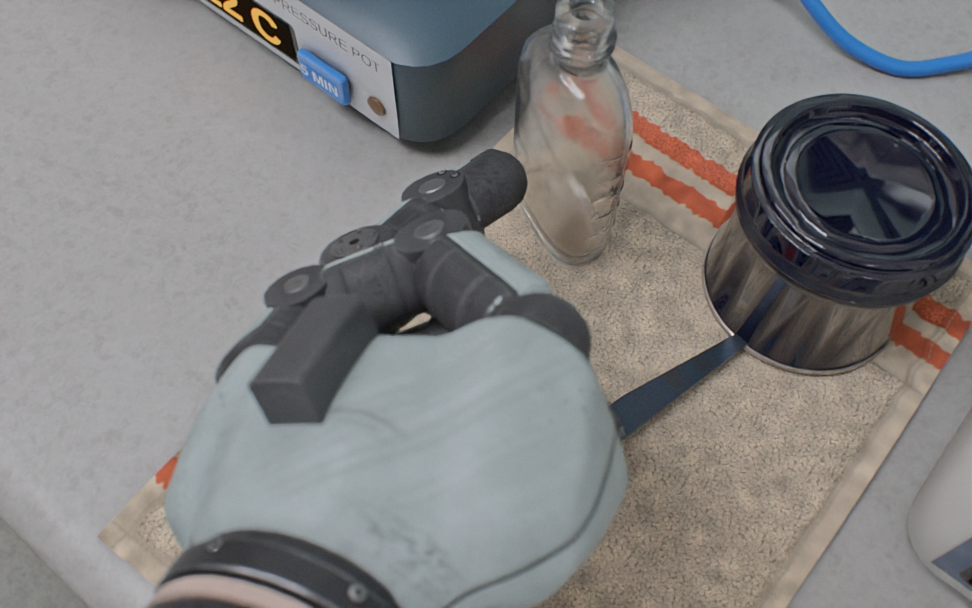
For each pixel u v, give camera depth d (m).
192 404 0.406
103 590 0.372
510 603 0.203
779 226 0.350
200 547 0.191
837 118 0.380
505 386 0.207
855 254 0.343
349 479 0.196
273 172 0.463
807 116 0.378
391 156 0.468
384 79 0.421
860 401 0.405
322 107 0.482
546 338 0.217
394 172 0.463
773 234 0.353
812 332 0.380
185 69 0.493
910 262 0.342
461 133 0.475
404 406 0.206
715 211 0.449
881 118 0.381
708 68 0.495
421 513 0.196
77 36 0.503
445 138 0.473
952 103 0.486
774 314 0.383
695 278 0.432
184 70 0.492
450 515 0.196
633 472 0.389
